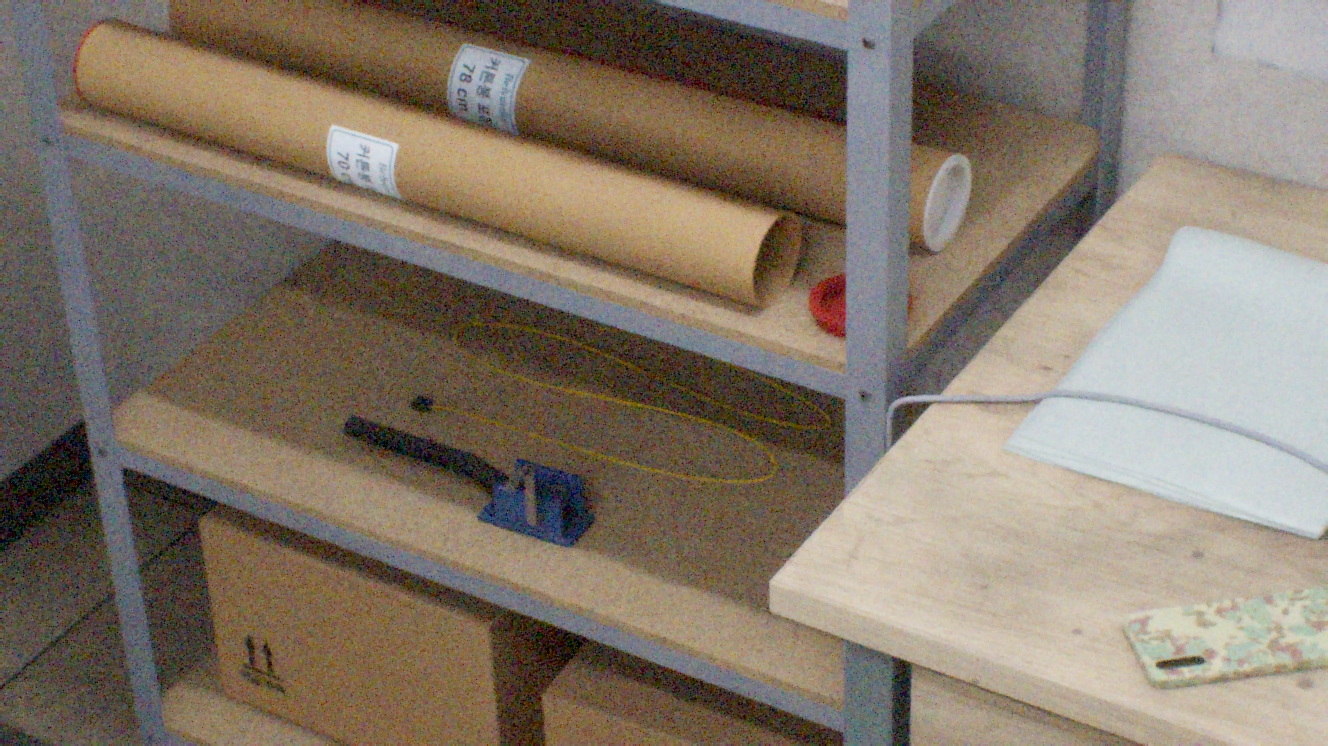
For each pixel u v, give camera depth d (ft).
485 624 9.416
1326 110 8.281
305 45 8.845
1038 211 8.278
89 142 8.844
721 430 9.465
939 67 8.910
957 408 7.565
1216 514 7.170
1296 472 7.254
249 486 9.302
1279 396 7.532
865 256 7.451
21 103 11.080
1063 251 9.023
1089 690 6.658
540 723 9.896
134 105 8.717
